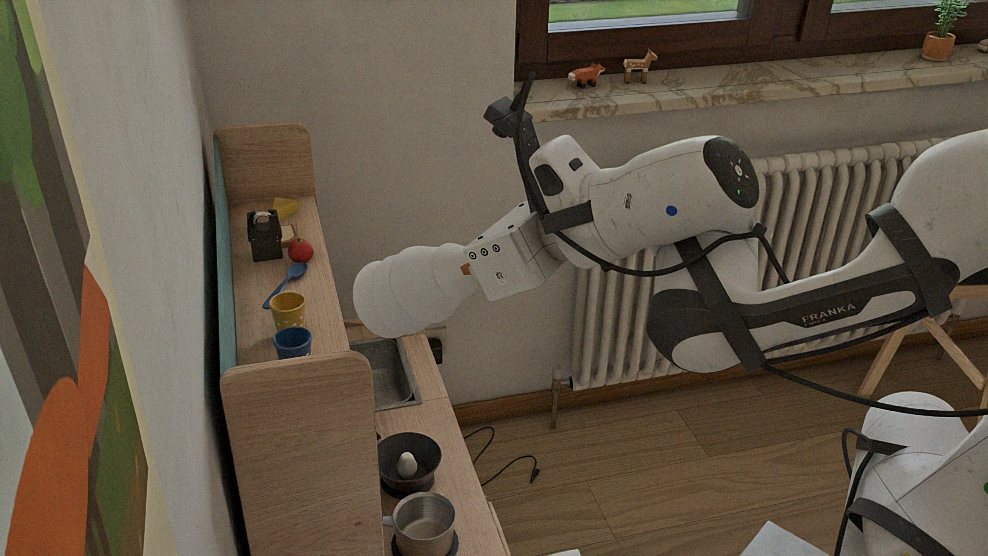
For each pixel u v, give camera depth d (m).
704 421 2.428
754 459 2.306
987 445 0.777
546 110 1.912
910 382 2.598
